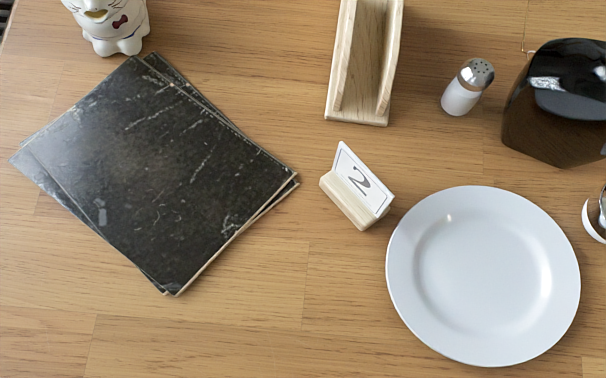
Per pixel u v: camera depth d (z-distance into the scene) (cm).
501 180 58.8
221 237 54.3
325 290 54.0
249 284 53.8
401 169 58.6
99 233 53.8
